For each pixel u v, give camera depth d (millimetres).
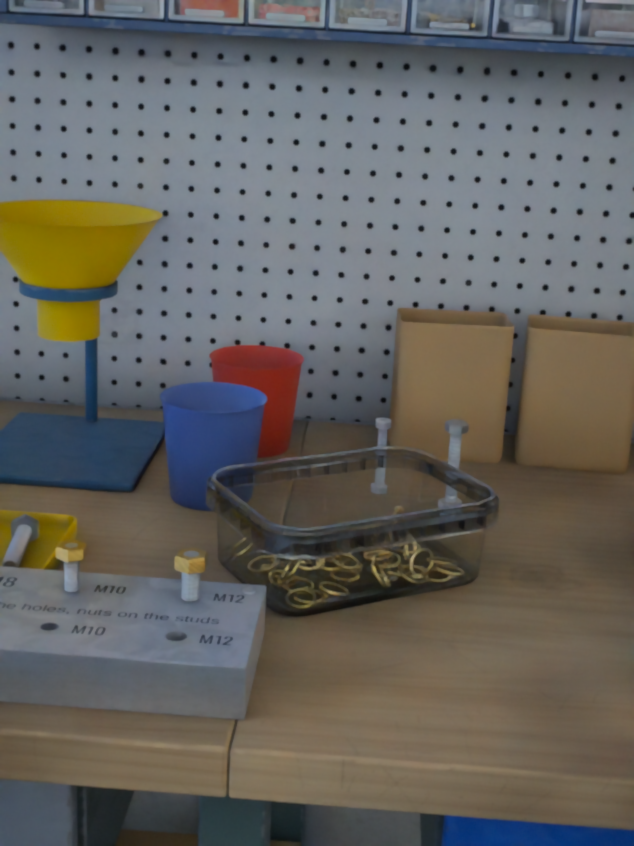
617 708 745
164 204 1219
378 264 1223
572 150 1180
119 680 707
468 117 1177
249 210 1215
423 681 764
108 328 1258
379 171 1197
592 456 1155
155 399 1277
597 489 1114
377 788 683
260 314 1245
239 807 726
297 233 1219
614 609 877
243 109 1188
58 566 897
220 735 694
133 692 709
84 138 1205
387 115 1181
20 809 726
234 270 1233
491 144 1183
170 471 1024
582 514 1052
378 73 1171
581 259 1210
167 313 1250
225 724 705
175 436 1002
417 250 1217
